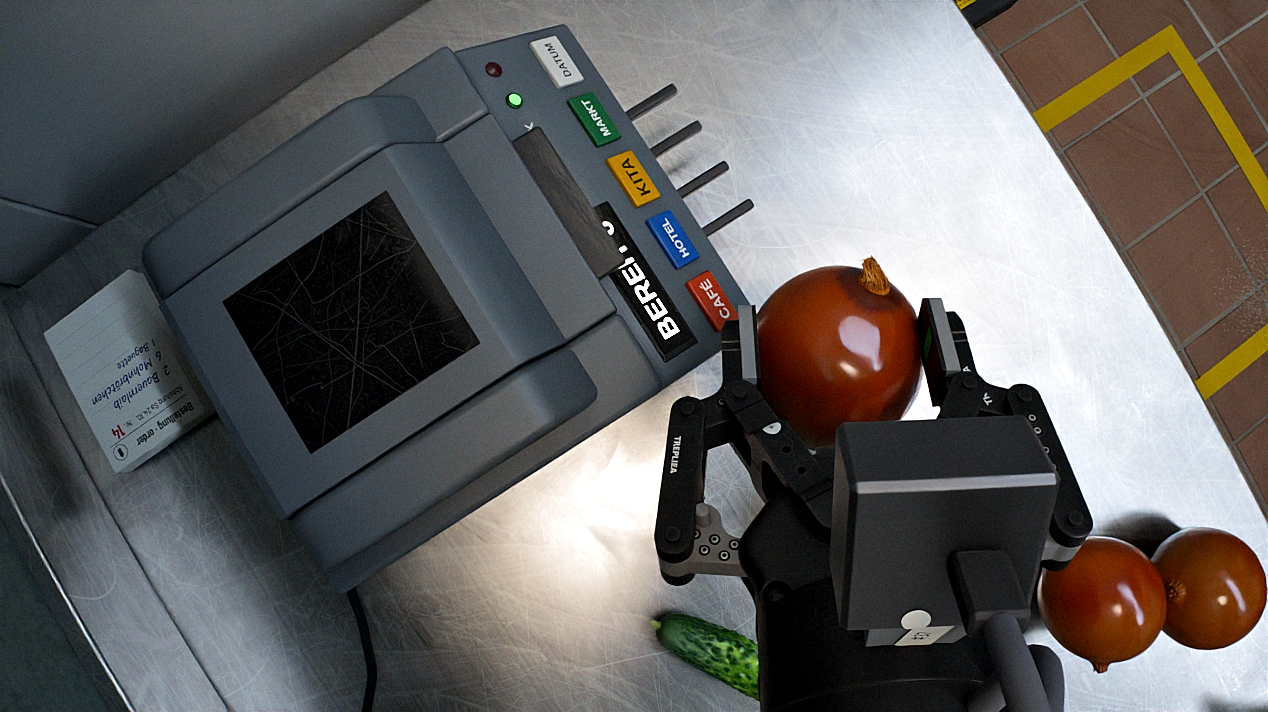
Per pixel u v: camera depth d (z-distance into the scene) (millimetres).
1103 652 439
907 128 512
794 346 314
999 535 163
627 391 390
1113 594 433
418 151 375
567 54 441
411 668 502
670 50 515
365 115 364
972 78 513
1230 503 503
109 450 490
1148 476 504
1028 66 1404
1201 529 465
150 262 363
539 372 365
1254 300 1388
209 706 485
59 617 424
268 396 358
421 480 356
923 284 509
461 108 395
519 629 502
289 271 359
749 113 513
